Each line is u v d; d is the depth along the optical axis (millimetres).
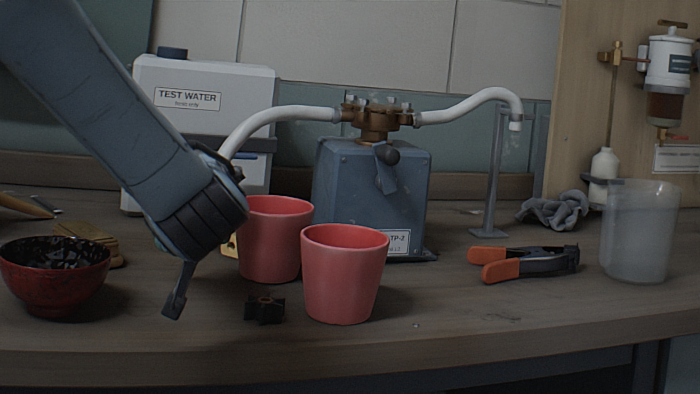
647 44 1639
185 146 550
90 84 456
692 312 969
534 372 915
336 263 767
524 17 1647
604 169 1495
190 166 550
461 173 1536
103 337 644
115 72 476
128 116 488
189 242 571
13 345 585
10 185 1119
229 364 679
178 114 1105
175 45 1293
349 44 1453
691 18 1703
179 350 657
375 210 1018
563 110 1529
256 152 1162
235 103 1148
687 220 1547
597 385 1056
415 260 1061
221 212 588
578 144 1546
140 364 638
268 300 776
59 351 602
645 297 993
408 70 1513
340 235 865
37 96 442
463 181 1536
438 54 1546
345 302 775
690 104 1699
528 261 1033
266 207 956
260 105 1167
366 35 1471
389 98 1127
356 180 1006
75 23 437
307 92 1411
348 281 772
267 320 758
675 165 1674
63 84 441
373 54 1477
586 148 1555
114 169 504
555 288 1001
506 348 829
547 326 857
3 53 408
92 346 621
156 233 569
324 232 854
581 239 1300
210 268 902
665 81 1522
